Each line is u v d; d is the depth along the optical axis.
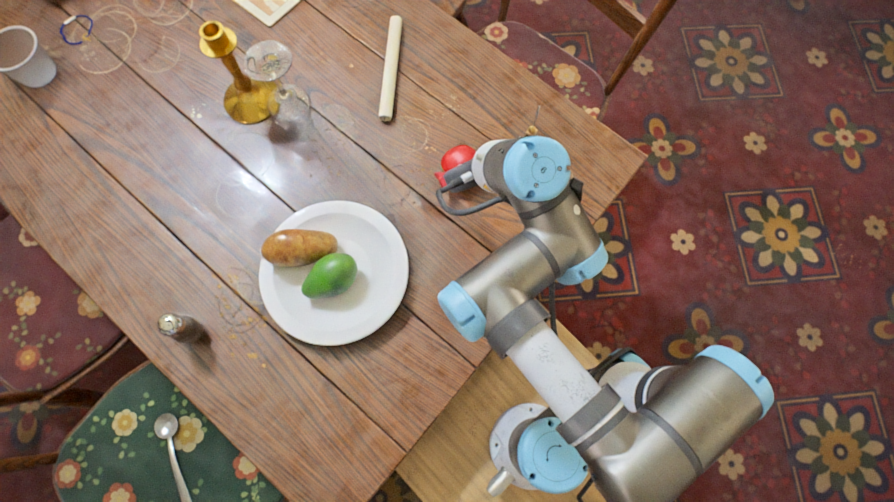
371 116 0.884
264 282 0.763
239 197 0.835
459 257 0.812
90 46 0.916
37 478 1.371
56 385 1.021
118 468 0.970
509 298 0.513
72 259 0.799
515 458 0.699
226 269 0.799
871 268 1.596
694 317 1.539
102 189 0.835
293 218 0.793
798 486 1.404
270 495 0.962
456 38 0.935
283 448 0.724
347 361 0.762
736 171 1.687
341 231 0.806
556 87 1.239
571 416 0.471
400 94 0.898
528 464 0.651
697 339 1.520
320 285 0.736
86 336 1.042
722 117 1.746
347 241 0.804
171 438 0.982
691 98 1.766
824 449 1.434
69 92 0.887
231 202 0.832
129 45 0.918
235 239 0.814
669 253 1.598
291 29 0.934
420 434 0.733
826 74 1.809
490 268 0.528
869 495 1.399
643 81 1.782
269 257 0.741
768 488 1.401
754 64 1.814
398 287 0.764
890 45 1.854
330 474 0.715
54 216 0.819
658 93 1.769
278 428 0.732
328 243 0.760
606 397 0.474
